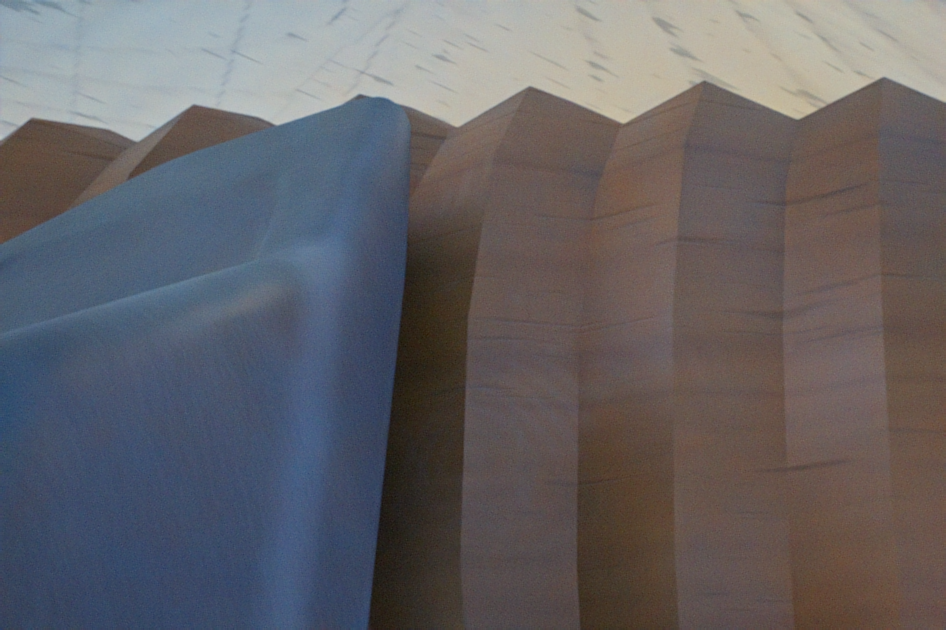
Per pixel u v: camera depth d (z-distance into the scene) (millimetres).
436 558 115
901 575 112
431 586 115
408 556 116
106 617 60
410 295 124
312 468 84
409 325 123
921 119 132
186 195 118
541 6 296
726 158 128
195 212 116
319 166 115
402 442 119
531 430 118
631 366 119
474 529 115
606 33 303
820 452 116
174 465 69
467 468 116
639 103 316
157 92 286
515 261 124
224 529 72
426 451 118
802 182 127
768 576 114
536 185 128
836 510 114
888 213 122
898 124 130
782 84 322
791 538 115
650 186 127
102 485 62
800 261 123
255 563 74
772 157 131
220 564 70
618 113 316
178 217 116
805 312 120
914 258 121
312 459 85
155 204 119
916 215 123
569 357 121
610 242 125
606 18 301
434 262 125
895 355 116
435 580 115
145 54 280
